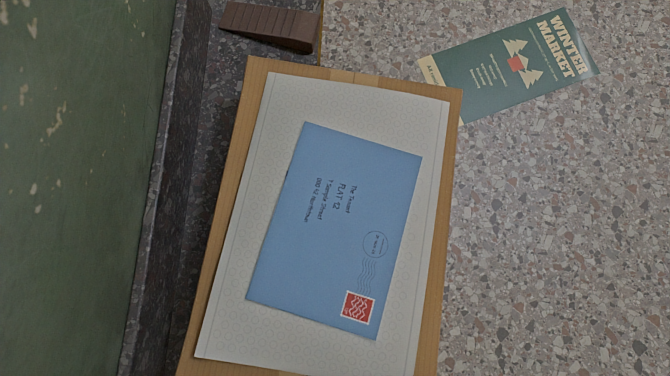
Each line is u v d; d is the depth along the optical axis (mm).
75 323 331
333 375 393
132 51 394
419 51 595
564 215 548
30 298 280
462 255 533
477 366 504
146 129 433
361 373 390
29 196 270
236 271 403
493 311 518
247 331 390
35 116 271
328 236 406
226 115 566
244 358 390
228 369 396
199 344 387
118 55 369
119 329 403
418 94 464
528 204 550
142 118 422
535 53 597
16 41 253
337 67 586
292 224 408
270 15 580
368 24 603
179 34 483
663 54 603
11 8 249
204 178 546
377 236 407
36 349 293
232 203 431
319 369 393
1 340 264
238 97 572
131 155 403
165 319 483
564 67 593
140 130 419
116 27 363
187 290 514
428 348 405
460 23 607
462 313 517
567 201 552
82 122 321
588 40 606
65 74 298
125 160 392
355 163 423
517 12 613
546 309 521
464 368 503
